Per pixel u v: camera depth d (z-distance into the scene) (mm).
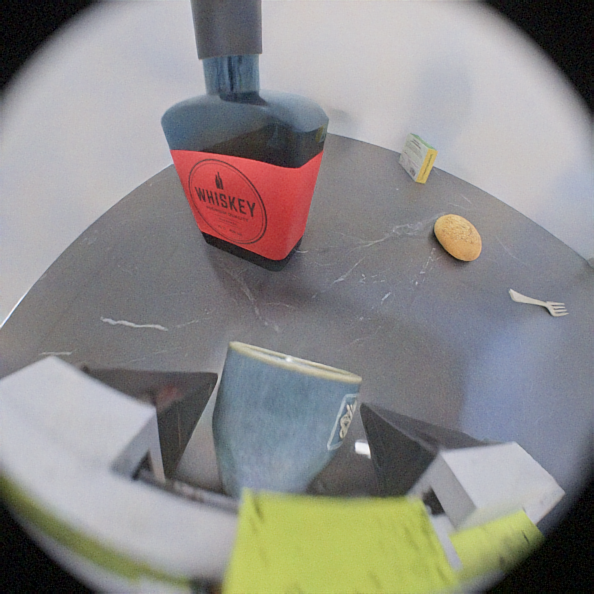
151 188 321
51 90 121
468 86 243
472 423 139
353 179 334
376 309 201
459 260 244
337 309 201
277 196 144
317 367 153
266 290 210
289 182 133
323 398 86
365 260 234
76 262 229
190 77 288
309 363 157
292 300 205
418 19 190
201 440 137
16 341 159
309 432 83
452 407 149
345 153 399
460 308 204
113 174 273
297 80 391
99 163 240
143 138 288
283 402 84
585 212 242
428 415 148
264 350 154
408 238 259
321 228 260
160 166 354
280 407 83
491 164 332
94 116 191
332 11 232
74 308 191
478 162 348
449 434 64
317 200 293
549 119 190
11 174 129
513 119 236
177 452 63
